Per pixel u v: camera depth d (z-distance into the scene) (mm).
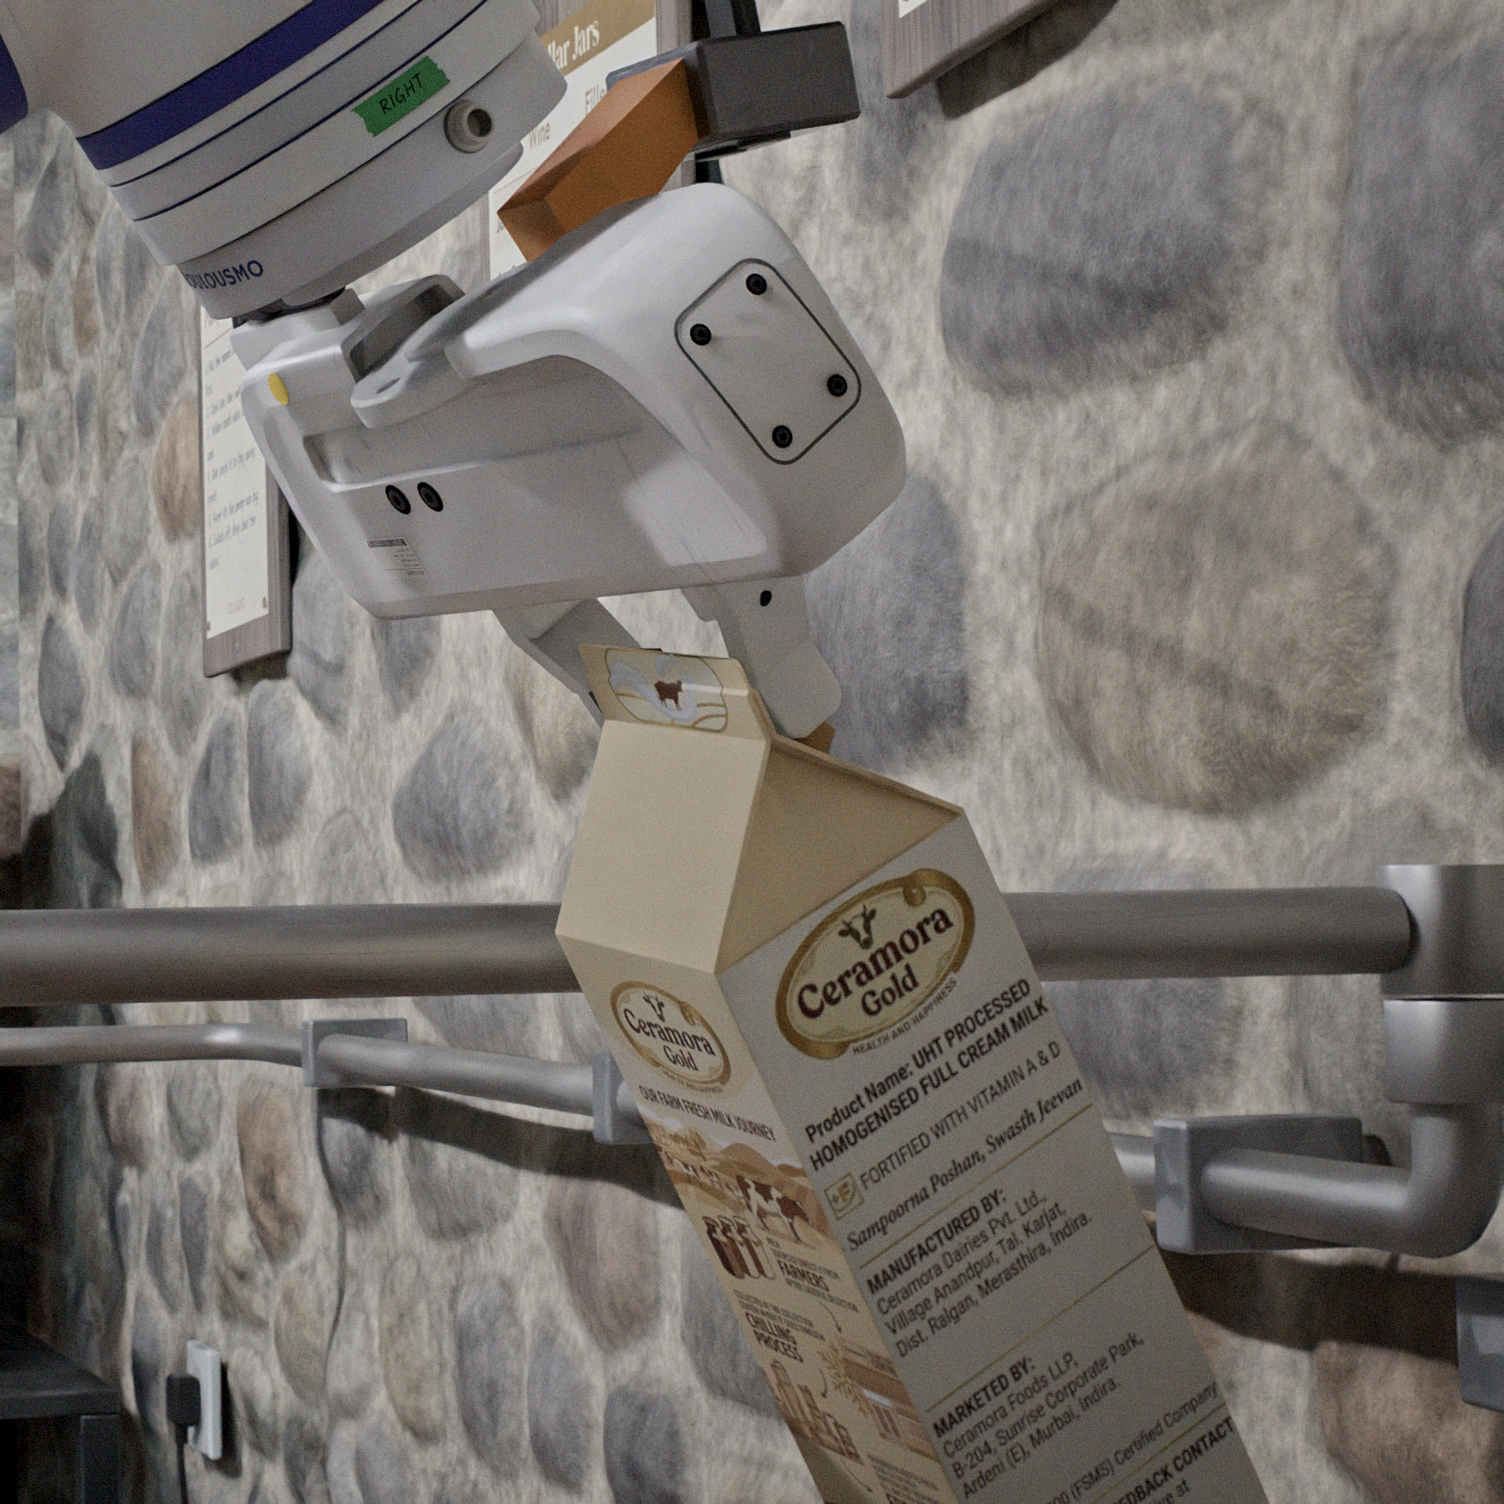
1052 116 1509
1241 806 1352
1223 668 1342
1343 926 1081
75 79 776
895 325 1675
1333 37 1299
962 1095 816
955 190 1612
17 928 994
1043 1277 826
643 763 838
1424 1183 1091
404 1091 2422
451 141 770
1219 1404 846
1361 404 1277
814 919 799
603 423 772
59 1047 2590
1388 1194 1113
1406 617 1249
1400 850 1239
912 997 810
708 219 749
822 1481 882
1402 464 1256
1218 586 1347
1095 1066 1459
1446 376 1211
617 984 838
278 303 874
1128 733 1418
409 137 767
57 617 3761
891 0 1610
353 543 892
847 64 847
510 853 2238
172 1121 3184
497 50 776
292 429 879
